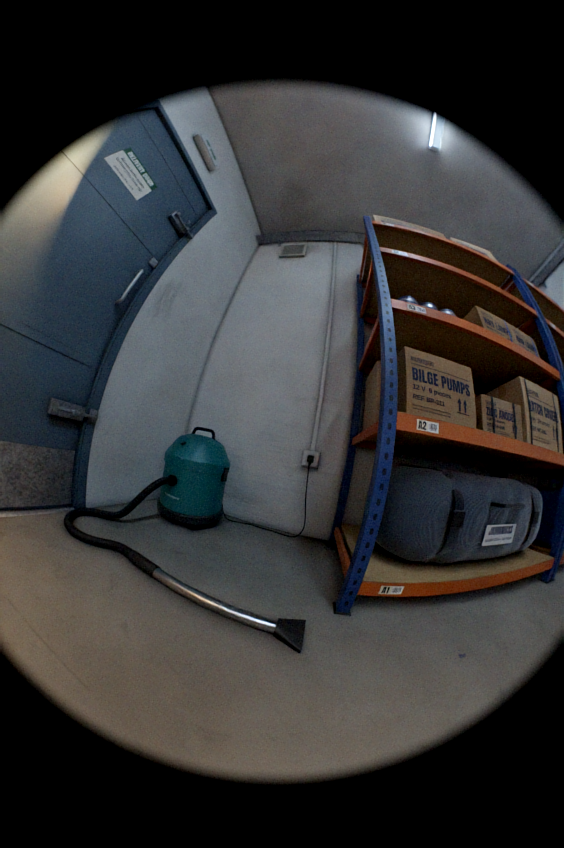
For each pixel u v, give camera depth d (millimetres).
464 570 341
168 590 342
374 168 474
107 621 164
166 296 765
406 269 599
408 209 745
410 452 865
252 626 290
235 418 1156
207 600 327
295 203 1028
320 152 445
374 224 593
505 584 273
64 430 446
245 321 1284
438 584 318
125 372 679
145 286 616
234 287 1358
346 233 1167
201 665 162
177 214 521
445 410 431
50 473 386
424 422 416
